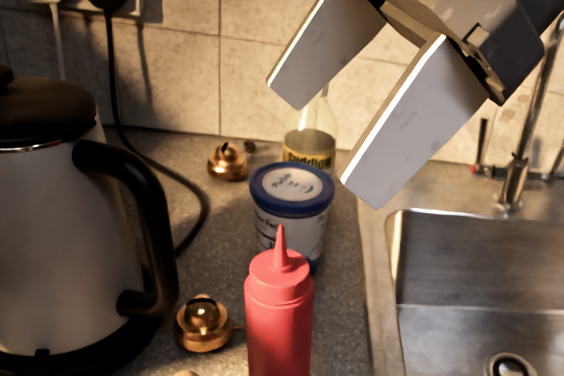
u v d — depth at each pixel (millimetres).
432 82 189
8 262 381
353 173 189
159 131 812
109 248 443
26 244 381
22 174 358
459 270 919
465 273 926
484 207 896
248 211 718
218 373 514
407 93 185
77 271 418
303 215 578
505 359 898
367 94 870
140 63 740
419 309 930
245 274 627
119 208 456
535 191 988
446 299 944
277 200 565
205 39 749
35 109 371
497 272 944
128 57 730
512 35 184
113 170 386
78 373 445
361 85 859
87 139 397
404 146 197
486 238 900
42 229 384
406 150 198
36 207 374
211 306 515
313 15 235
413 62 186
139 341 494
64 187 386
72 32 688
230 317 544
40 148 360
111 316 463
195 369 509
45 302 409
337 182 835
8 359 423
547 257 957
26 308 403
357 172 190
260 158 826
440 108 197
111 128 773
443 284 925
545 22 212
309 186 602
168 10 711
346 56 256
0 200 358
